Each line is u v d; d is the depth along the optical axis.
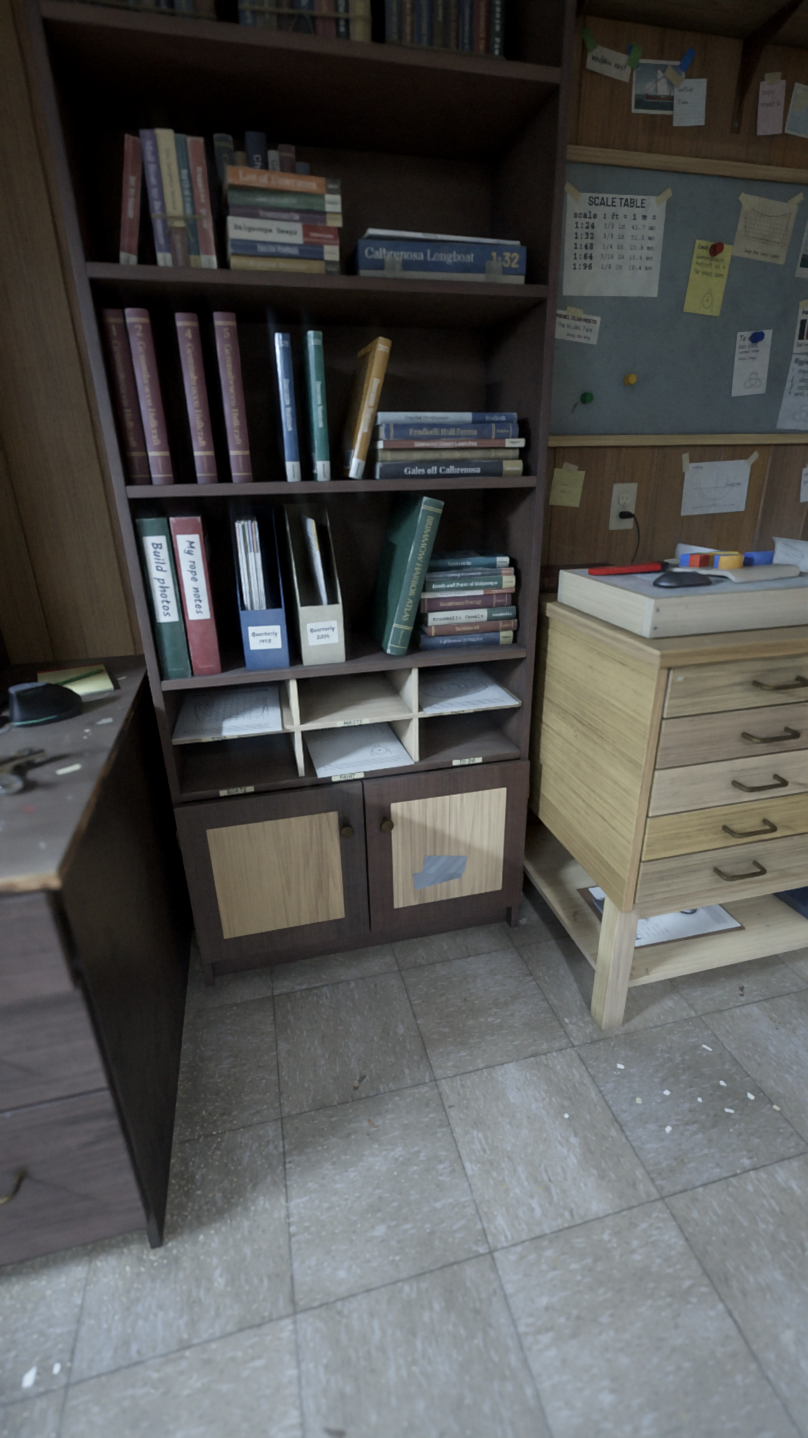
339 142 1.169
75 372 1.240
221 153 1.048
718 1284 0.932
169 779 1.268
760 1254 0.966
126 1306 0.919
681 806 1.135
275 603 1.450
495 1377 0.841
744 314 1.510
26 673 1.340
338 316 1.220
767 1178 1.068
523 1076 1.253
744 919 1.496
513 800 1.476
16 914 0.681
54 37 0.872
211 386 1.286
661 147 1.346
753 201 1.420
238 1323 0.899
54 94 0.862
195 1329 0.893
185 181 0.958
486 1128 1.156
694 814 1.151
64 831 0.749
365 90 1.008
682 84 1.308
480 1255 0.971
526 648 1.362
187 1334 0.888
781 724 1.121
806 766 1.176
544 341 1.139
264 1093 1.229
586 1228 1.003
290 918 1.443
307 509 1.392
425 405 1.400
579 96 1.277
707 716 1.073
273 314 1.195
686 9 1.215
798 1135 1.135
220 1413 0.814
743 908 1.533
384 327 1.323
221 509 1.376
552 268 1.094
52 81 0.857
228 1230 1.009
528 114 1.087
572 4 0.965
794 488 1.734
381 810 1.397
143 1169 0.929
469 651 1.348
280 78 0.973
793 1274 0.942
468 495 1.498
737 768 1.135
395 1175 1.083
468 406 1.423
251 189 0.967
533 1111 1.185
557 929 1.646
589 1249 0.976
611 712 1.164
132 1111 0.906
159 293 1.038
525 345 1.212
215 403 1.299
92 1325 0.900
